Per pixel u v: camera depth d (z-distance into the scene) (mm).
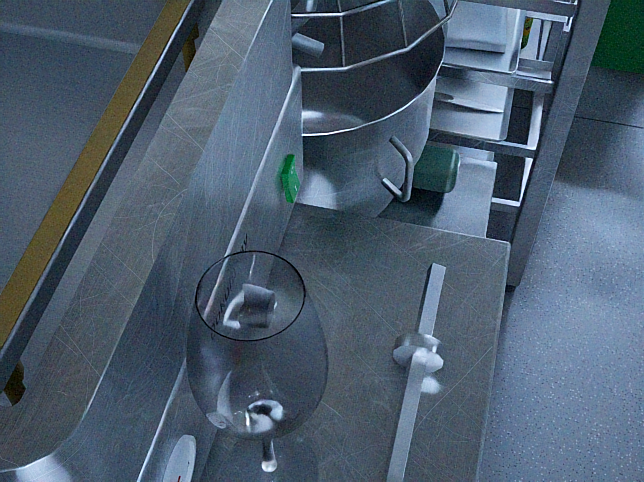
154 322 437
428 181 1344
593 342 1683
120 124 498
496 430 1568
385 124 931
